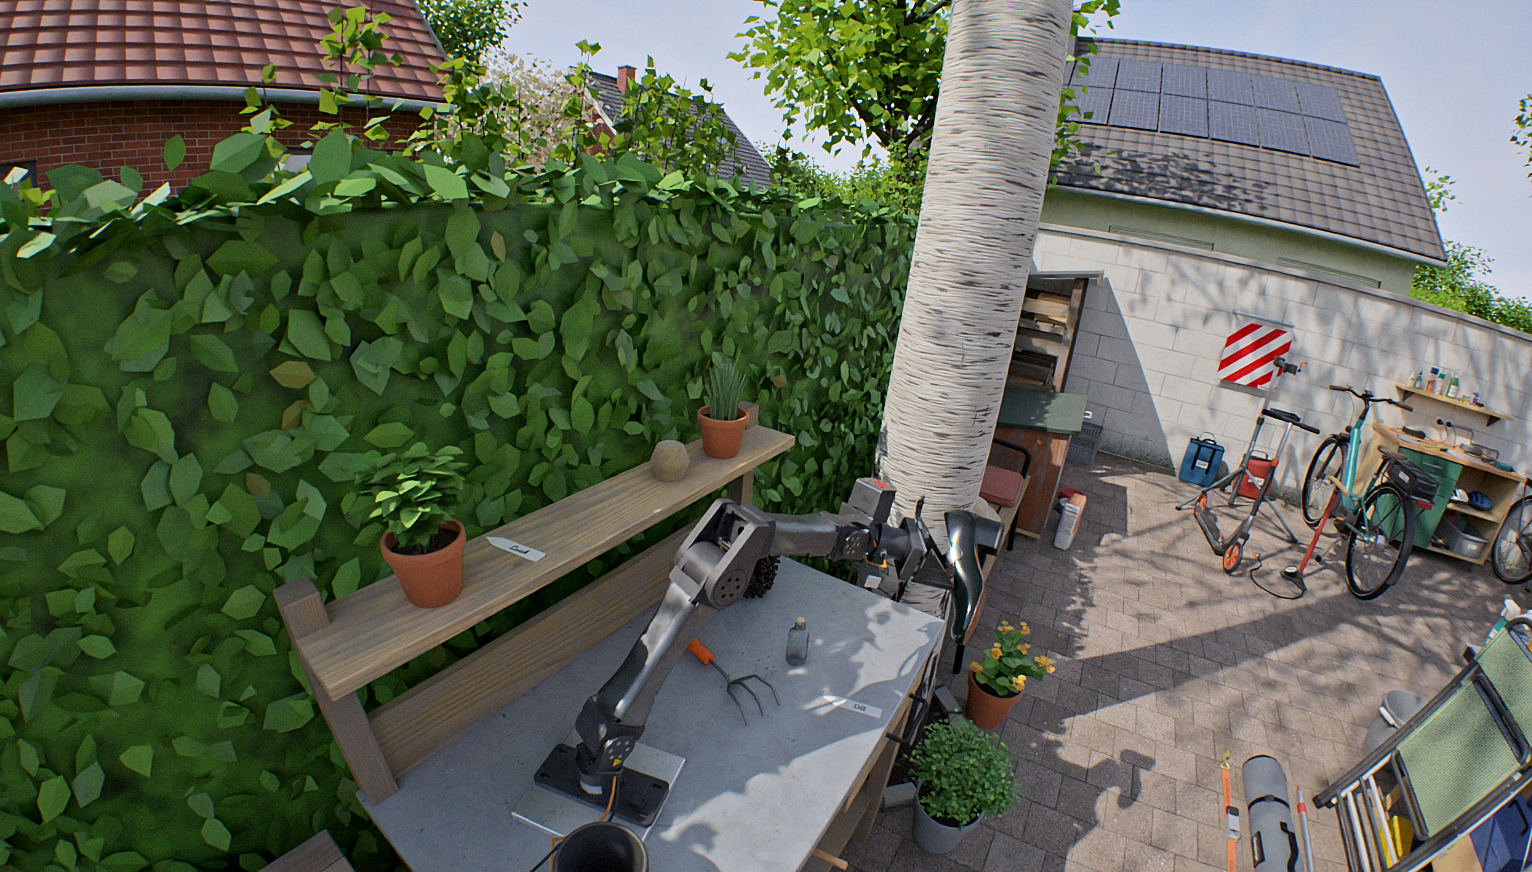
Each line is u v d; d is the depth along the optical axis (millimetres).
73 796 378
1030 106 972
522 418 958
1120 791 1578
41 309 344
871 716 909
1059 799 1565
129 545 453
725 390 1064
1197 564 2967
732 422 1058
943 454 1261
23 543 350
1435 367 3058
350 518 698
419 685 704
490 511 919
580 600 946
